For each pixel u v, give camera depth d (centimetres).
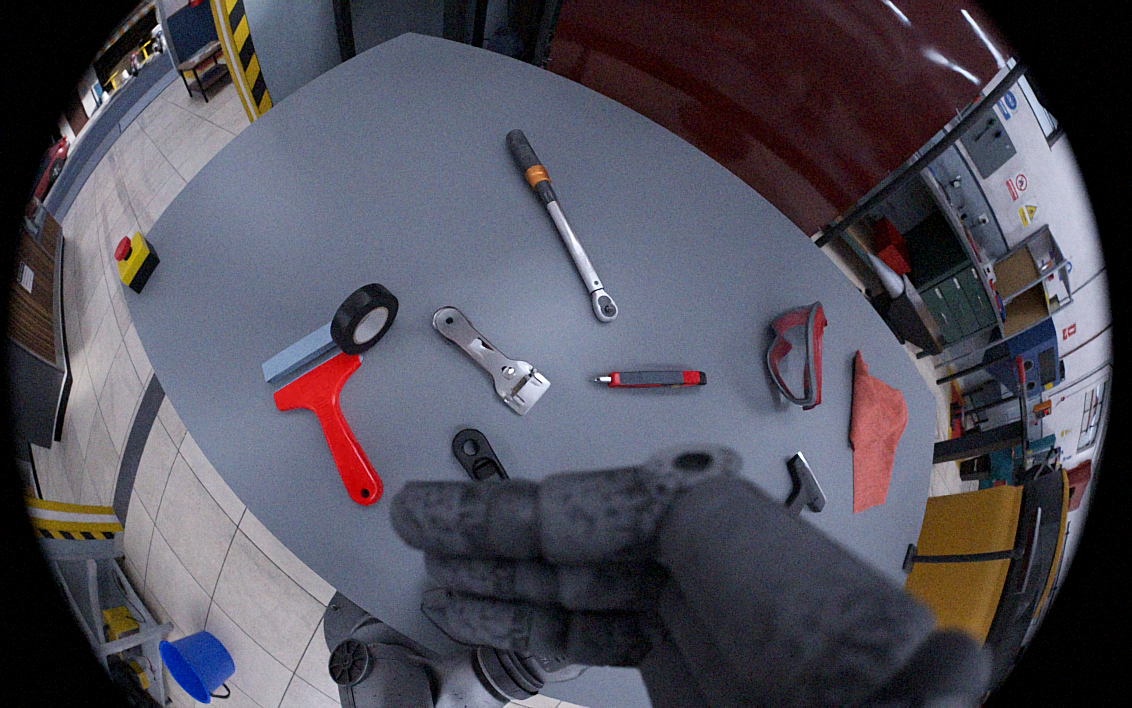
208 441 24.2
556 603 6.5
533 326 36.3
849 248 180.6
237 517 71.2
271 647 57.9
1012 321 93.2
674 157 50.8
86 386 49.9
